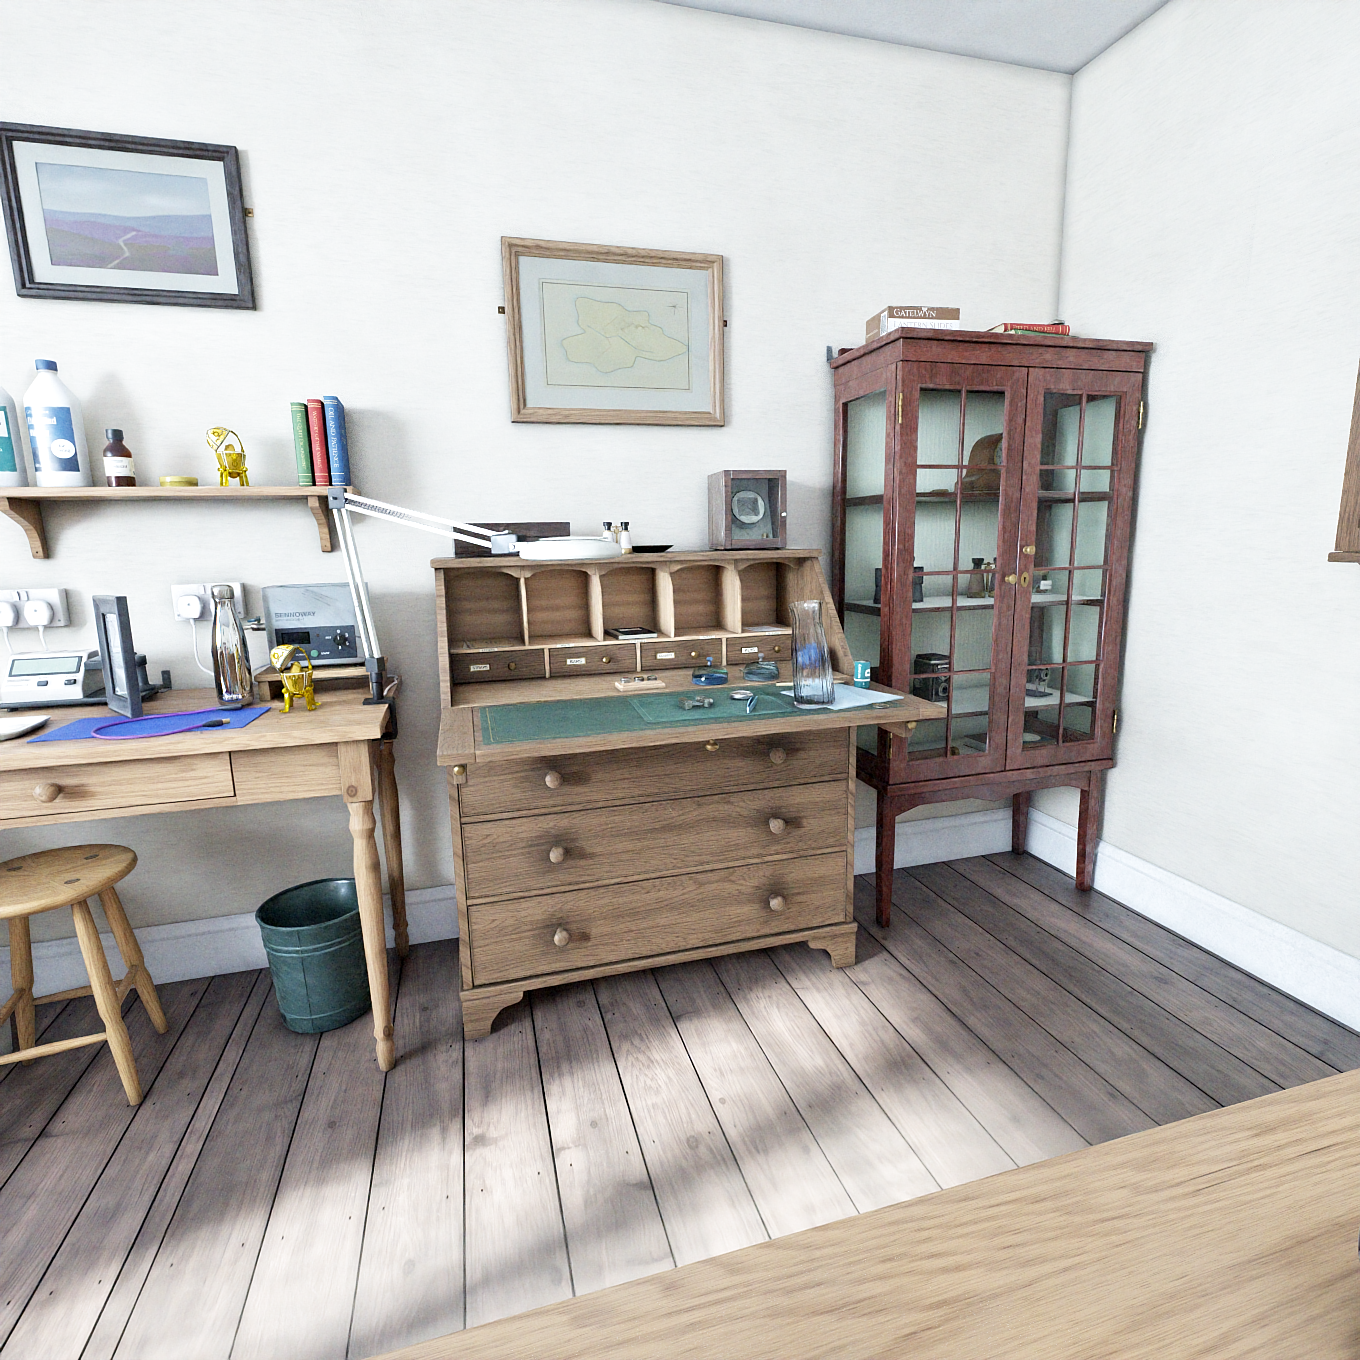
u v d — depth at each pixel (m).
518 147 1.852
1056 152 2.251
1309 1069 1.536
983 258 2.242
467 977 1.664
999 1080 1.524
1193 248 1.905
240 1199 1.283
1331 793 1.684
